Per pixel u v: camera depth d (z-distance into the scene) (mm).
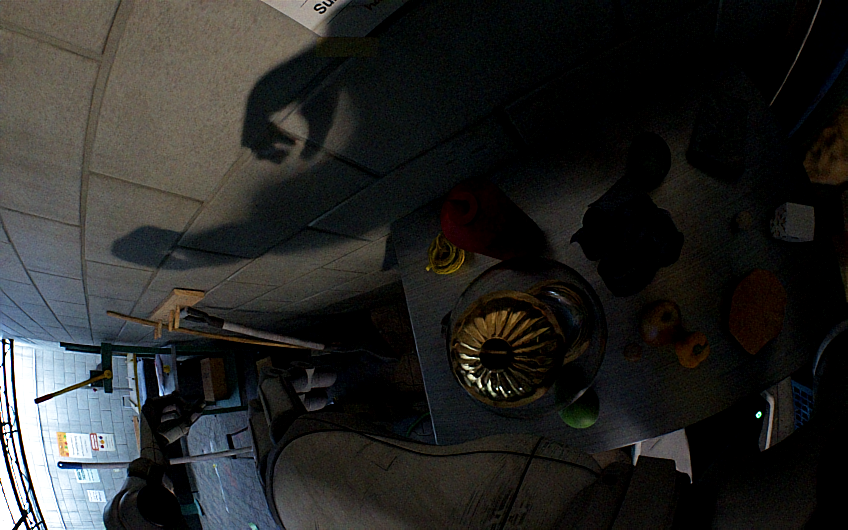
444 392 487
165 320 1098
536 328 187
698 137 272
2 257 384
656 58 289
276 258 719
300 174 432
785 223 158
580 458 57
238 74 255
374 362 1611
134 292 774
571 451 60
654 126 340
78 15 133
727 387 200
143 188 367
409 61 286
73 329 1260
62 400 2593
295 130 347
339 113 338
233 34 215
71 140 240
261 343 1444
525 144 471
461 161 480
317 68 273
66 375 2841
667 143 324
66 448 2238
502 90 342
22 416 1871
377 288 1235
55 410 2412
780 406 334
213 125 305
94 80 196
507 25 254
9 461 975
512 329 191
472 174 526
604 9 228
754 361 180
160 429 296
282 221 552
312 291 1086
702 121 267
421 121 376
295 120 332
